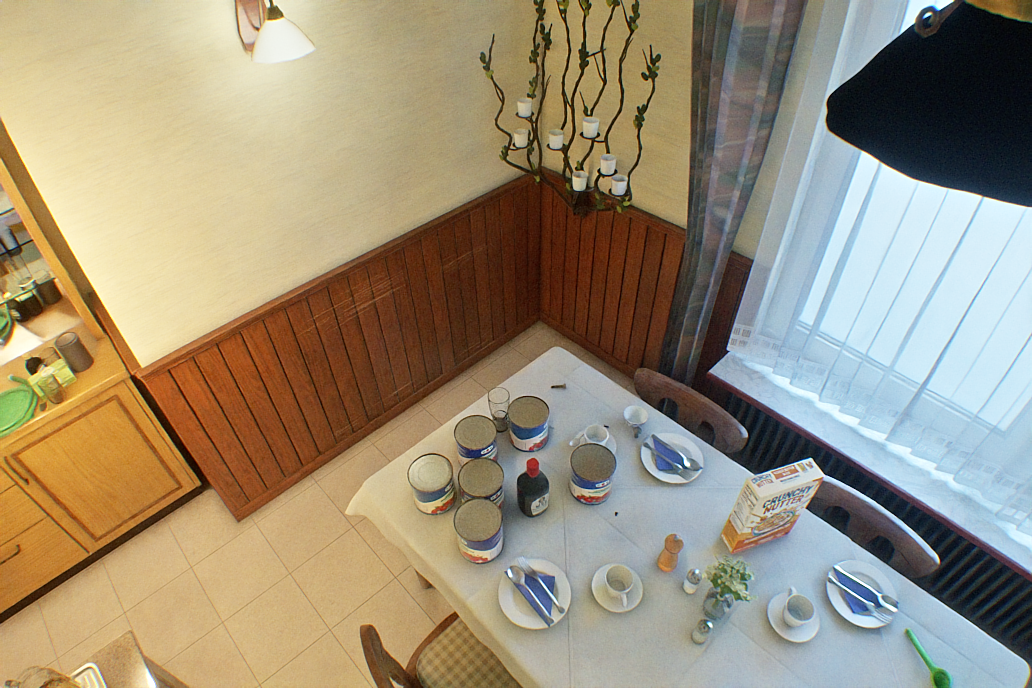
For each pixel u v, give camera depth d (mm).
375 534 2591
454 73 2269
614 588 1598
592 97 2454
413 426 3025
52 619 2310
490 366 3315
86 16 1359
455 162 2507
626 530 1740
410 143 2297
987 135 513
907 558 1621
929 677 1374
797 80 1792
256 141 1868
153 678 1330
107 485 2312
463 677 1706
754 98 1763
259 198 1977
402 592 2396
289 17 1732
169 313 1952
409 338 2843
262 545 2568
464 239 2761
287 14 1723
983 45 505
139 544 2577
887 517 1667
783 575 1612
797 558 1646
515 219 2946
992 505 1875
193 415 2202
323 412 2688
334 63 1914
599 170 2271
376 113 2124
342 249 2328
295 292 2239
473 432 1864
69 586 2423
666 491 1830
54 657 2191
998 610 1913
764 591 1582
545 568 1648
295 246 2172
